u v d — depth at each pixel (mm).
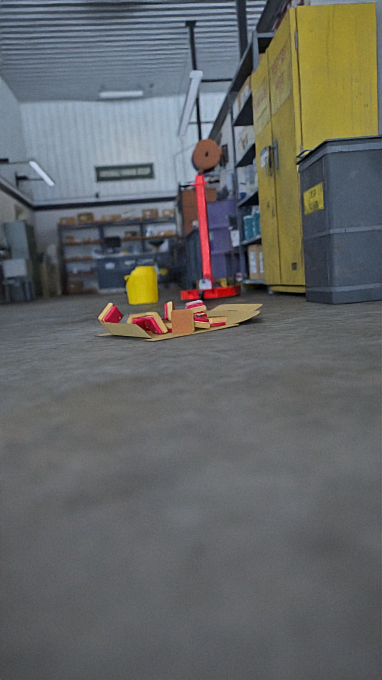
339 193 2109
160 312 2729
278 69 2821
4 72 11396
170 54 11252
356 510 350
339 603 257
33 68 11375
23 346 1616
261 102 3234
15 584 299
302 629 241
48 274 11782
